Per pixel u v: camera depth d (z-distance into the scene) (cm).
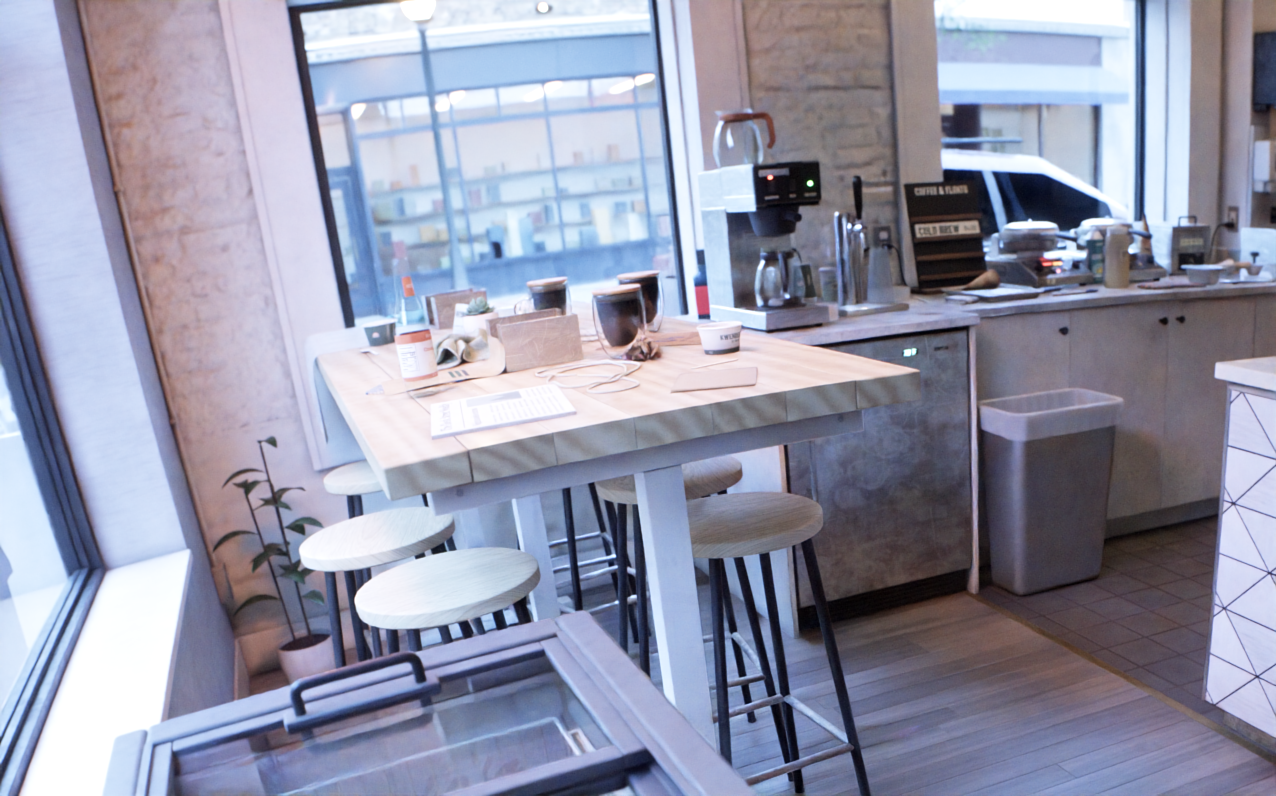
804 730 292.6
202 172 287.3
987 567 392.3
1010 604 360.1
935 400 331.7
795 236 379.8
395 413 165.6
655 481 155.6
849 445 325.6
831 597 346.0
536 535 258.8
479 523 355.6
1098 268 385.7
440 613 175.8
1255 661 257.3
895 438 331.4
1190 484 411.3
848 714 222.1
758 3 336.1
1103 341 365.4
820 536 334.8
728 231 313.7
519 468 138.8
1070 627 340.6
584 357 198.0
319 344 286.6
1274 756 264.2
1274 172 425.0
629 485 233.1
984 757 273.6
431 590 183.8
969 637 338.5
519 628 133.6
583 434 140.6
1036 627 341.9
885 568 350.3
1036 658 322.1
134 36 261.3
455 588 183.5
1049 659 321.0
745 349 188.6
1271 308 392.0
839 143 370.5
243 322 312.3
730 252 317.0
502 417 148.3
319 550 213.3
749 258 320.3
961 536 357.9
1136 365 375.9
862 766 227.8
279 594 325.2
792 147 363.7
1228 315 384.4
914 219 370.8
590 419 143.5
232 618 349.8
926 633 343.3
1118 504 399.5
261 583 349.8
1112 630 336.8
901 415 328.8
